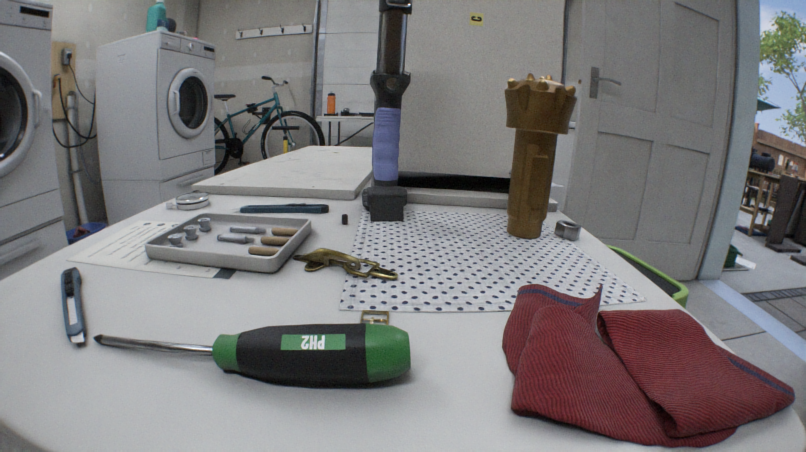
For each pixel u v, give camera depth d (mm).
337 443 125
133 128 1712
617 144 1462
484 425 139
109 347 149
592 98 1392
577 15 2956
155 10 1541
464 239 377
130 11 1943
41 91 829
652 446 115
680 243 1595
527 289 257
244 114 3307
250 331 159
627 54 1324
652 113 1388
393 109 393
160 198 1860
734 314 1261
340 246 341
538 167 365
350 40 3041
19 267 806
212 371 154
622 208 1556
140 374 137
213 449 109
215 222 370
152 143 1747
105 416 104
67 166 1651
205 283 242
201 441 111
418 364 181
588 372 155
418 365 180
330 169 697
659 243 1589
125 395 121
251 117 3319
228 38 3041
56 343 135
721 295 1457
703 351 162
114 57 1556
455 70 503
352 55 3089
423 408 149
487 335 210
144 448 97
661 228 1577
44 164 913
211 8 2918
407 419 142
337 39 3036
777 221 2260
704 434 111
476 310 237
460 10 472
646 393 142
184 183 2053
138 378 134
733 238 2582
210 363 160
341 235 371
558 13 467
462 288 268
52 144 944
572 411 134
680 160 1459
